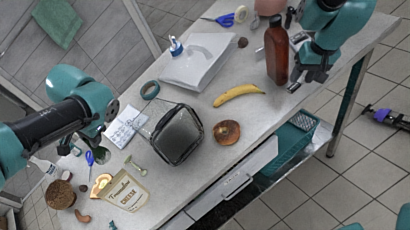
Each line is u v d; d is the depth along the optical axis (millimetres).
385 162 1125
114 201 802
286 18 786
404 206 293
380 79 1245
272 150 840
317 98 1406
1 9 1522
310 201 1260
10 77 1847
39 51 1807
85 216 989
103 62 2095
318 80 549
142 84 1115
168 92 1001
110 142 1099
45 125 339
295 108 688
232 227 1452
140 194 832
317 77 548
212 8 1027
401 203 1044
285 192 1346
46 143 352
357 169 1183
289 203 1316
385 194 1088
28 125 321
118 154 1042
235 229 1438
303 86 691
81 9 1725
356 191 1157
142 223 855
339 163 1237
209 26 999
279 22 576
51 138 355
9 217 2744
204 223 1310
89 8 1743
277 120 704
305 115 1076
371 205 1105
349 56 643
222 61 890
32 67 1868
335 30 491
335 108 1332
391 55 1249
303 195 1289
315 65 593
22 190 3011
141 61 2245
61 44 1759
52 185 1035
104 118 437
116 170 1016
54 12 1593
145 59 2248
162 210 827
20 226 2763
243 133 753
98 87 416
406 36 1235
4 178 290
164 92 1014
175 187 829
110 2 1773
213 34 908
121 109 1138
